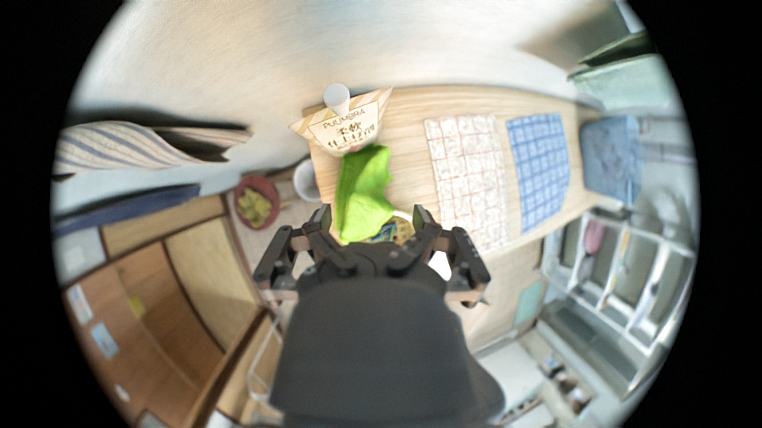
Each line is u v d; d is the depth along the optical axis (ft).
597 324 3.525
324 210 0.519
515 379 3.469
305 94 0.962
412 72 0.956
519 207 1.413
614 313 2.980
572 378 2.174
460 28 0.503
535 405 2.507
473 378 1.031
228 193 3.843
